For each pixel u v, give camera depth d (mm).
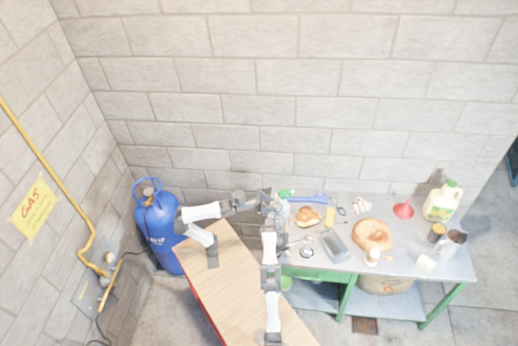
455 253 1722
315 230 1954
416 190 2044
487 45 1341
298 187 2178
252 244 2819
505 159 3369
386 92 1573
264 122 1808
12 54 1290
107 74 1719
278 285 1407
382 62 1466
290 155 1968
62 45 1565
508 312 2385
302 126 1793
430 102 1580
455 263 1759
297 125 1792
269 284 1409
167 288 2692
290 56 1506
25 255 1419
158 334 2453
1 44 1239
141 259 2539
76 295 1763
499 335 2287
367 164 1937
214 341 2397
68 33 1570
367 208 2014
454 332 2320
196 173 2218
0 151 1265
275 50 1495
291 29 1415
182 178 2279
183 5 1401
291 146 1914
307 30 1408
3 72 1254
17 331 1390
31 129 1416
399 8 1290
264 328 1633
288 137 1866
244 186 2249
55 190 1591
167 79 1691
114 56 1635
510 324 2331
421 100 1580
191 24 1460
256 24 1420
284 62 1532
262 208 1630
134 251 2419
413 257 1801
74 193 1730
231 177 2197
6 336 1339
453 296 1899
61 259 1654
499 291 2491
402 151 1831
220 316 1685
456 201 1820
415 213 1991
